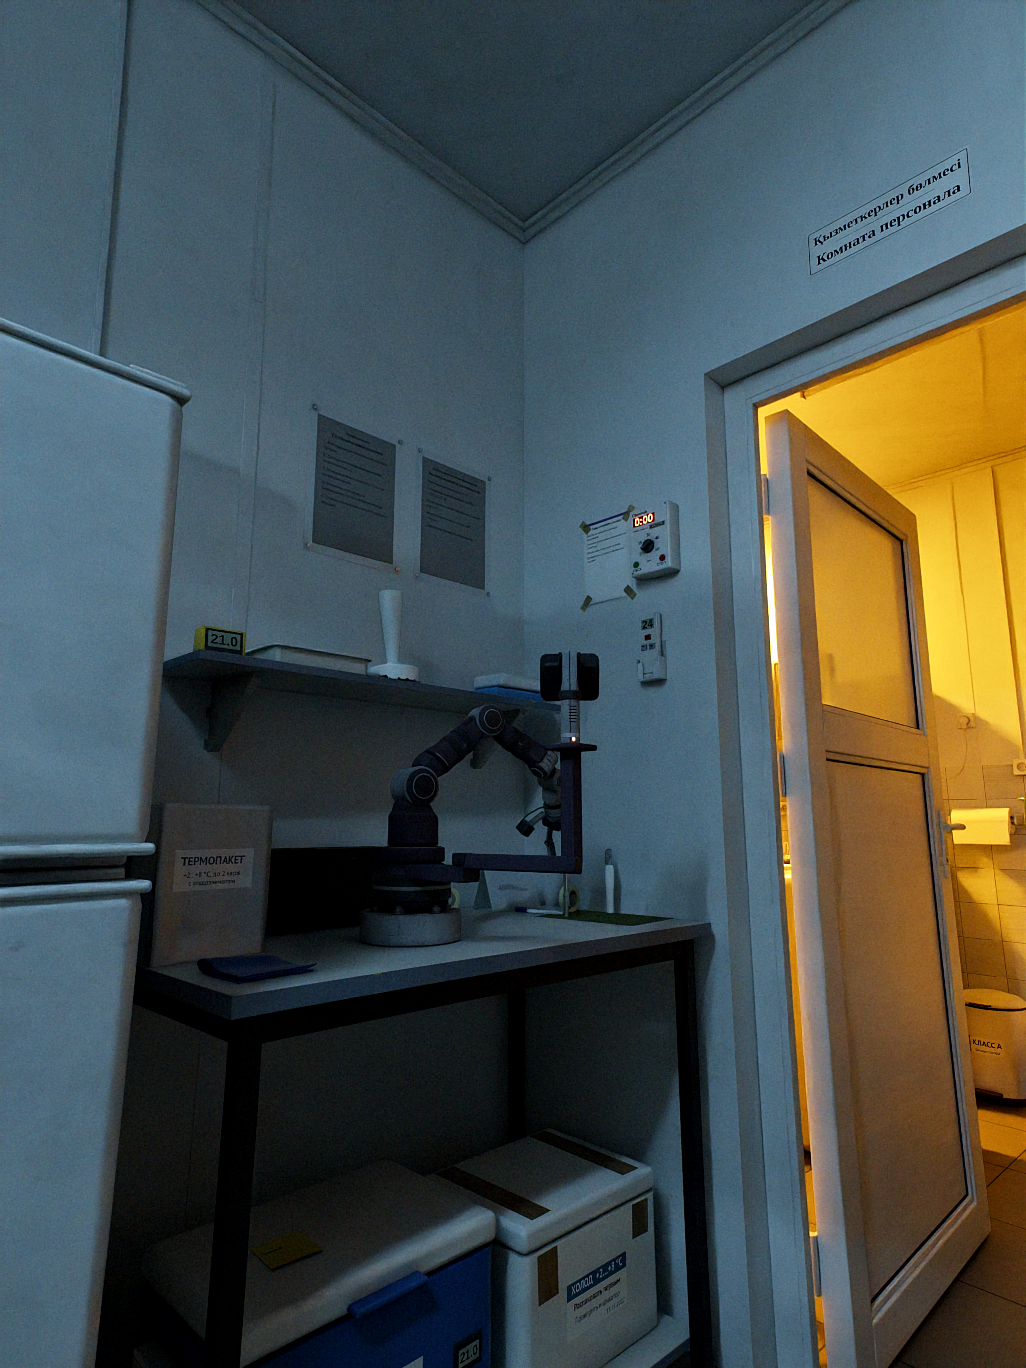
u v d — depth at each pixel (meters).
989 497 3.779
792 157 1.727
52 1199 0.687
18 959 0.689
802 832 1.691
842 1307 1.529
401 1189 1.356
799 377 1.735
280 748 1.590
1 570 0.717
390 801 1.759
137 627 0.791
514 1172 1.514
